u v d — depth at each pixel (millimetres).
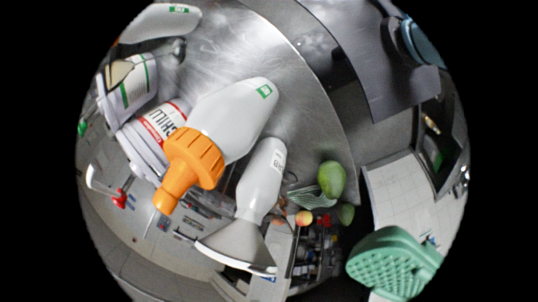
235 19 79
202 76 167
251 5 306
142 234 745
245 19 80
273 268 88
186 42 101
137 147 102
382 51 99
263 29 96
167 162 169
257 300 729
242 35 105
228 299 796
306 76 145
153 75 136
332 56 577
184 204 1472
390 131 823
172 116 176
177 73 157
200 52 126
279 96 181
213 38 106
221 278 1256
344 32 113
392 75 131
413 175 622
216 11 58
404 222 481
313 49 581
